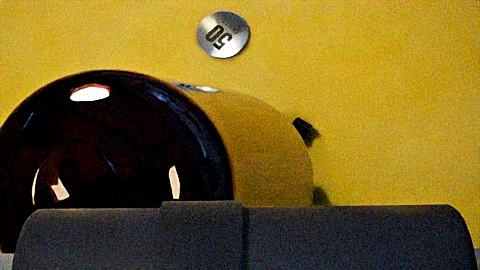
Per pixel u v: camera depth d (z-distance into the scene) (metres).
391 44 0.493
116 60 0.524
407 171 0.488
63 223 0.182
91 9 0.528
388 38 0.494
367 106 0.494
